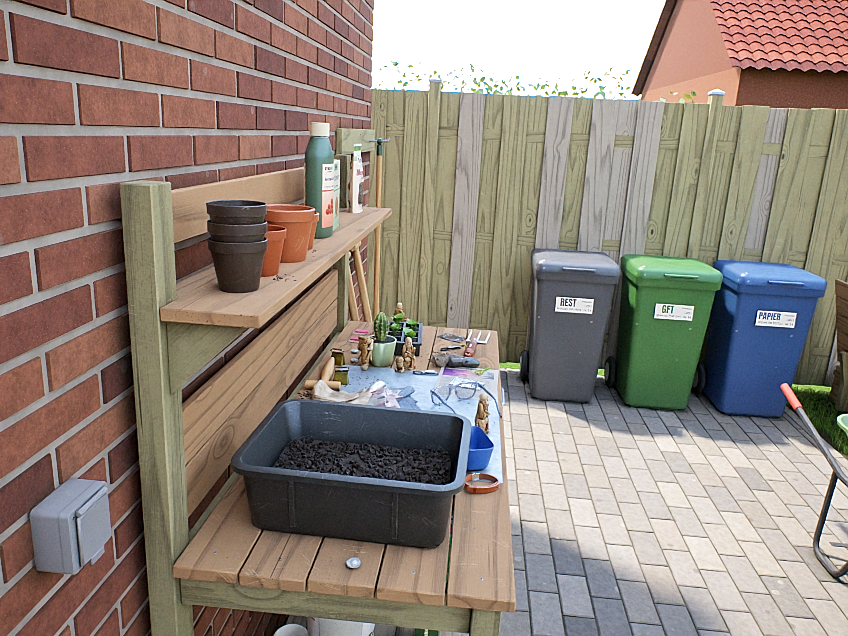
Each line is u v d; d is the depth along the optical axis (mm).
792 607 2314
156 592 1048
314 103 1943
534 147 4133
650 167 4085
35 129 746
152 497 1004
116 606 1002
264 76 1500
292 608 1052
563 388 3972
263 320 932
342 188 2178
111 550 966
